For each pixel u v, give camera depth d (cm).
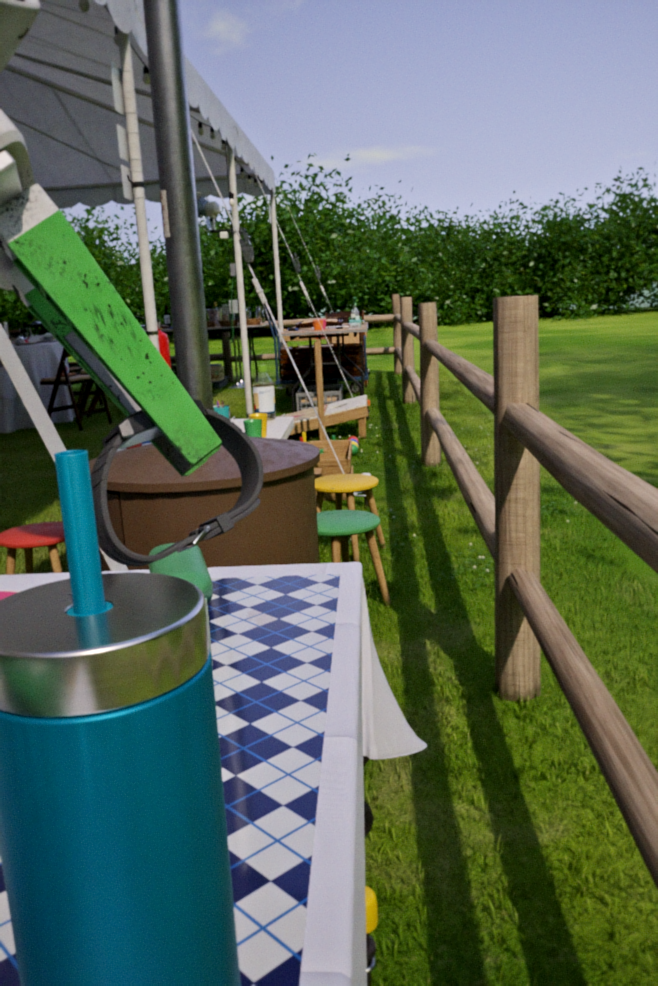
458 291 2590.9
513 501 209.5
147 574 29.8
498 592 217.5
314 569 96.4
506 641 217.7
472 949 135.9
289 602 86.1
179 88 146.6
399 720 105.3
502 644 218.2
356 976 43.6
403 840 166.4
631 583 294.9
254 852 47.4
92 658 23.5
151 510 144.2
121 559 33.5
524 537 210.5
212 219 691.9
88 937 25.3
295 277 2370.5
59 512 451.3
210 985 27.5
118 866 24.9
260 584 92.1
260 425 304.0
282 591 89.5
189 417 33.0
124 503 146.2
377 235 2449.6
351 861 46.7
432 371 507.0
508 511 210.4
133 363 32.2
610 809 169.0
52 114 845.0
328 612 82.8
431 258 2658.1
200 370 156.9
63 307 31.2
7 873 26.3
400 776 188.4
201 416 33.2
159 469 147.2
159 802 25.1
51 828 24.6
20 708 23.9
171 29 144.4
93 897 25.0
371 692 100.6
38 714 23.8
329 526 280.7
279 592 89.2
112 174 969.9
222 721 62.4
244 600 87.4
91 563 26.2
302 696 65.6
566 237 2571.1
